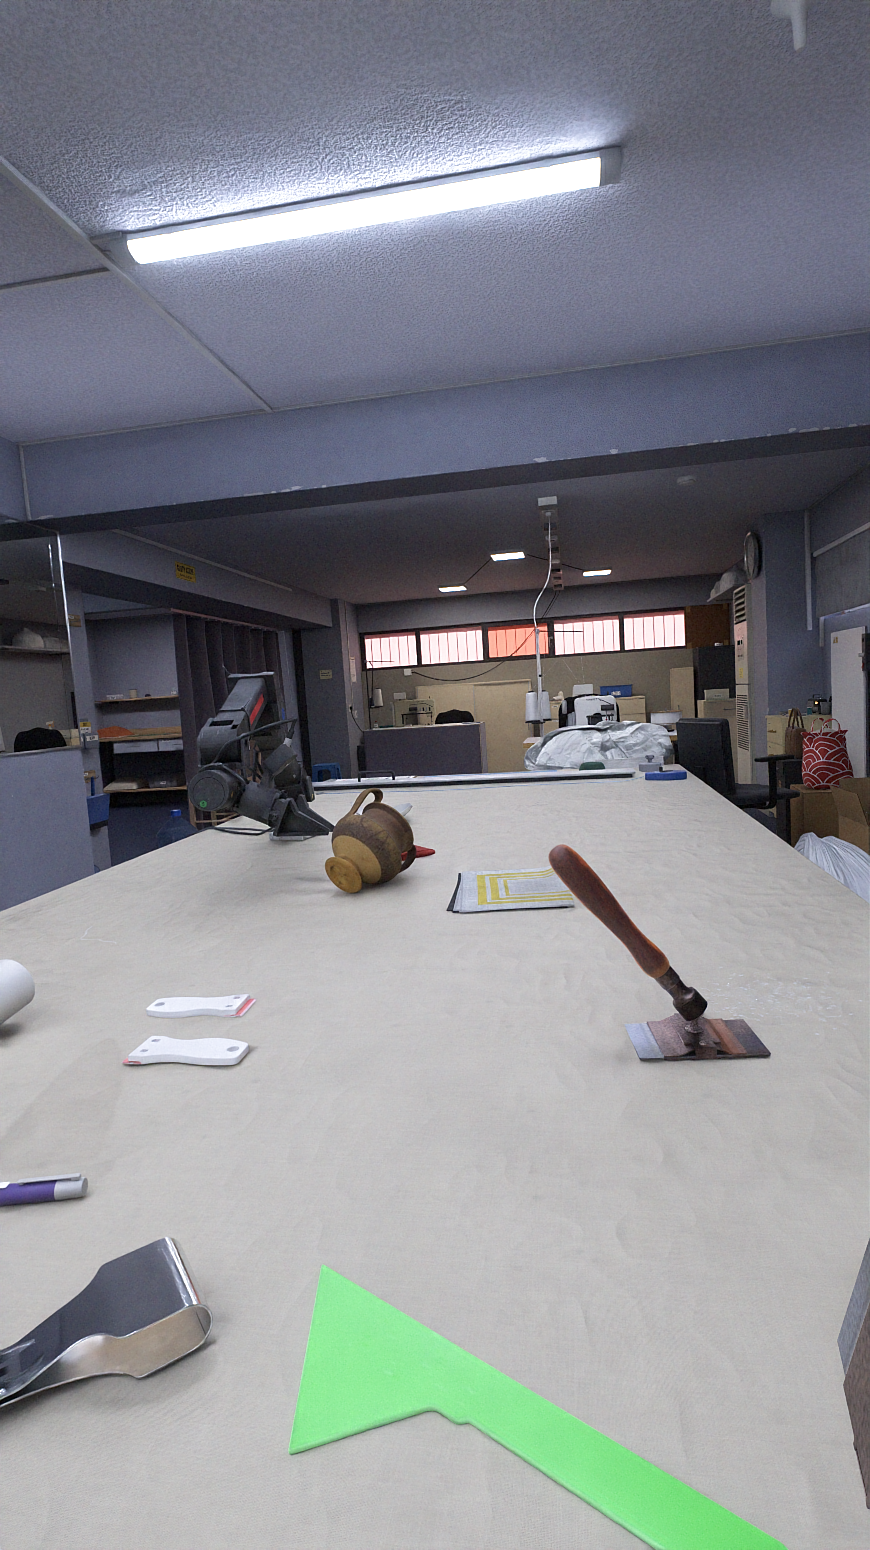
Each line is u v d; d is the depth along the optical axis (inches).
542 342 106.94
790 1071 22.97
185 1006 30.38
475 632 384.12
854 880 73.11
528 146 68.07
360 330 100.02
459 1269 15.97
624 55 58.86
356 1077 24.36
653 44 58.02
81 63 56.40
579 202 76.44
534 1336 14.20
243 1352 14.28
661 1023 26.26
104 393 114.41
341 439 123.43
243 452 126.31
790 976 30.15
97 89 58.83
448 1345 14.01
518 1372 13.47
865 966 30.67
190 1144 21.21
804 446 119.37
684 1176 18.46
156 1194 19.11
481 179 70.80
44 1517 11.55
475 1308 14.93
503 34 56.27
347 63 57.93
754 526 242.88
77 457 131.20
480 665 381.72
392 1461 12.05
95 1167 20.42
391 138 66.01
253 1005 30.77
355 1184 19.00
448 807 80.67
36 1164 20.74
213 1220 18.01
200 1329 14.53
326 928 40.55
